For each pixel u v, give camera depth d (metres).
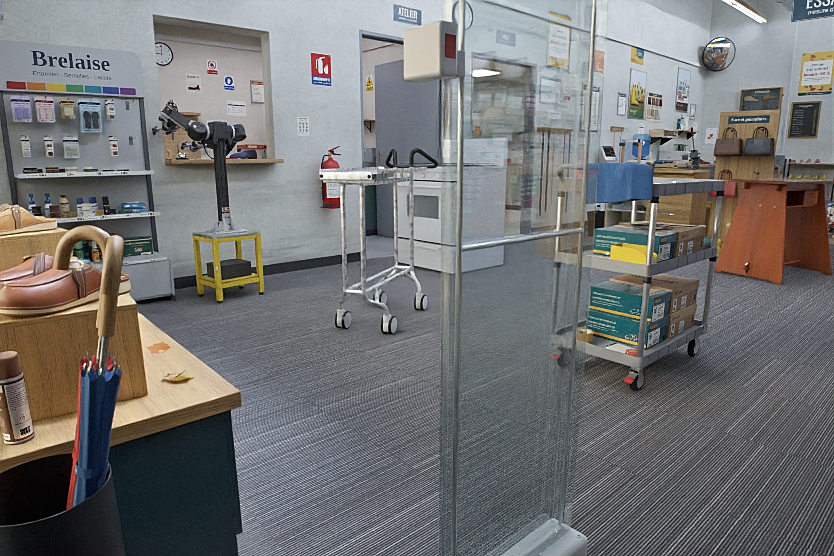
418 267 4.927
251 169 4.355
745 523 1.434
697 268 4.885
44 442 0.999
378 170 2.709
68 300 1.107
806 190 4.579
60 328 1.081
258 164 4.387
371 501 1.551
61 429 1.050
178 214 4.027
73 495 0.855
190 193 4.060
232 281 3.760
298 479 1.658
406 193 4.833
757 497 1.546
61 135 3.408
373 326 3.192
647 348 2.366
